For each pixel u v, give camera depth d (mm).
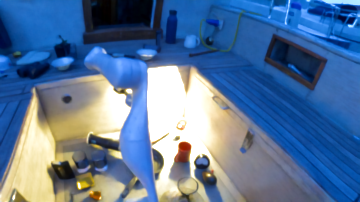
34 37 1149
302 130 731
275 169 692
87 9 1208
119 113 1141
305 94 998
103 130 1154
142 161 497
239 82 1038
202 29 1801
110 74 514
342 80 788
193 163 1058
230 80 1043
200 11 1677
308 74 1150
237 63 1298
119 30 1404
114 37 1408
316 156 604
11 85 752
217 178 986
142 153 499
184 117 1391
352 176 528
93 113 1055
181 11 1600
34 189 558
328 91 864
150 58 1127
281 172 664
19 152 486
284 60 1315
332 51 817
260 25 1233
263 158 748
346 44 3866
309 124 776
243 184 890
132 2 3943
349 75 754
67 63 959
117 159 1010
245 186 877
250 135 774
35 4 1042
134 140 495
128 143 494
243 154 865
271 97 942
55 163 769
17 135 512
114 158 1012
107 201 790
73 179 848
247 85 1020
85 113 1029
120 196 826
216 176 997
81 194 790
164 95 1224
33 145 650
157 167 1003
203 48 1488
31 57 1007
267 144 698
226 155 992
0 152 449
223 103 918
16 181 433
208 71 1109
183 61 1193
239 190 925
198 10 1663
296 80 1037
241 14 1377
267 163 730
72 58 955
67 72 917
